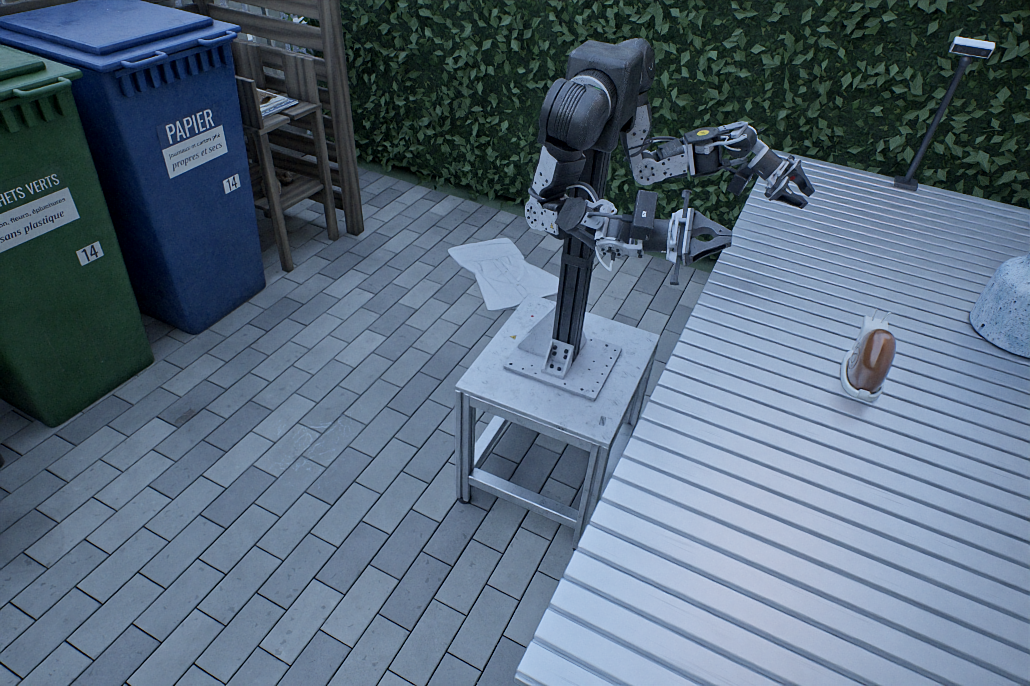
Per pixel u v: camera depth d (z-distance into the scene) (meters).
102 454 1.941
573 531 1.835
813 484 1.000
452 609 1.639
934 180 2.383
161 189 2.006
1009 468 1.042
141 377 2.197
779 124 2.505
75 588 1.621
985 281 1.477
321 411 2.128
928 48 2.205
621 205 3.066
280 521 1.802
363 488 1.904
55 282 1.823
